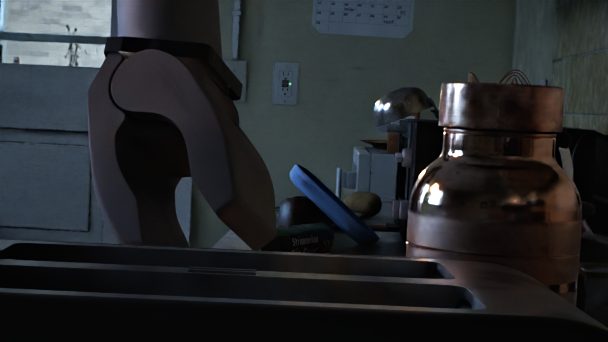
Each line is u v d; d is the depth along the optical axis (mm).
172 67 654
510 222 459
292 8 3037
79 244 389
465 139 477
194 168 625
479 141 473
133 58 667
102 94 663
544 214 461
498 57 3013
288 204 1755
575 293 482
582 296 665
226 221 623
